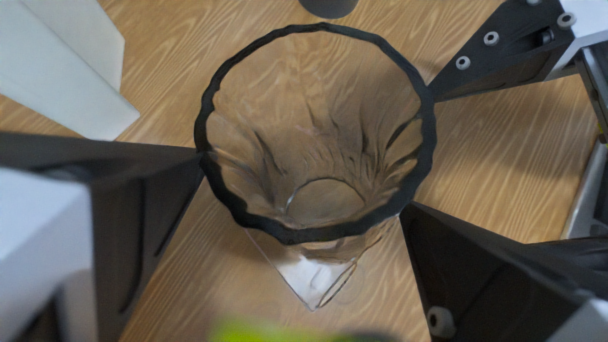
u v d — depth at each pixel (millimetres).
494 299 59
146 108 314
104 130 280
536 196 362
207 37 338
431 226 85
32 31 169
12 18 157
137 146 74
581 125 392
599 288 55
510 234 347
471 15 399
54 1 213
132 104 312
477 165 358
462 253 70
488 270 61
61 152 52
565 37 127
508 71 144
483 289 62
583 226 353
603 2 123
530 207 358
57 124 298
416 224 95
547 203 362
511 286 56
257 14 353
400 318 311
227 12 348
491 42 143
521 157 369
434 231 83
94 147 62
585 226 354
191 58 331
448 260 74
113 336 54
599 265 115
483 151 363
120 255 50
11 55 169
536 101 388
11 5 152
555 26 130
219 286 292
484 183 355
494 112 376
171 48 330
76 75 213
